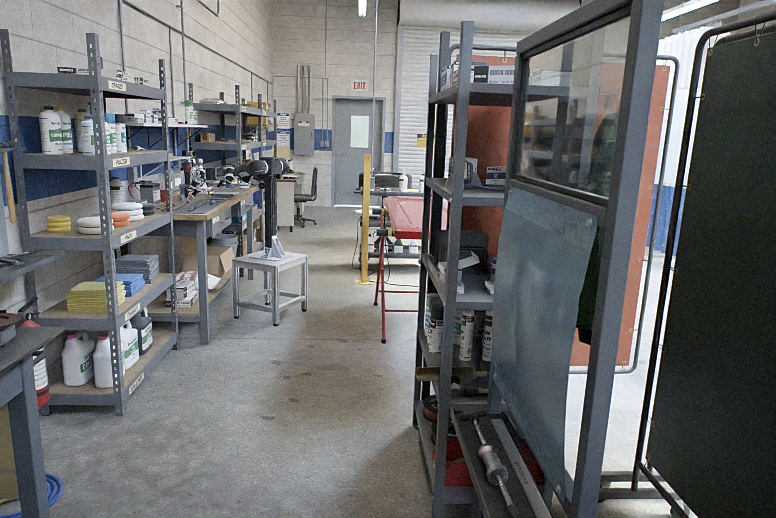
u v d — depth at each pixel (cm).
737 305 161.1
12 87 246.6
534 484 153.2
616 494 215.3
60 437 262.7
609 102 183.9
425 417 264.7
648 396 207.3
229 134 692.4
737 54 163.3
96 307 279.4
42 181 280.8
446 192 197.1
